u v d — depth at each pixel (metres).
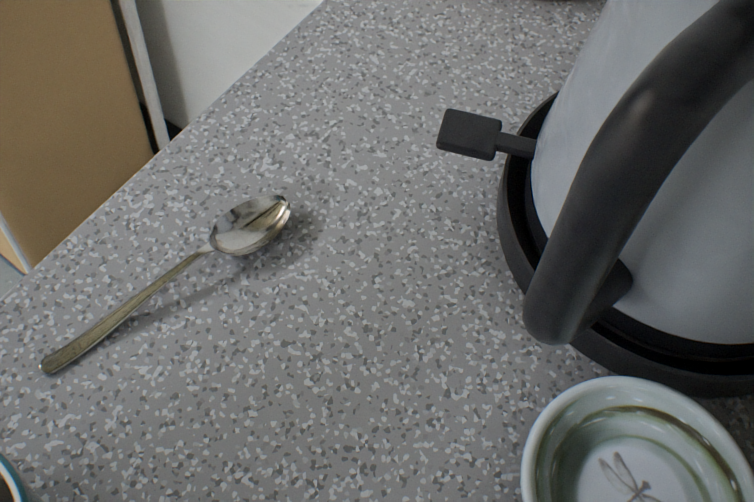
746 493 0.350
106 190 1.418
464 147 0.426
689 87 0.237
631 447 0.372
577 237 0.272
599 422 0.376
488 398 0.393
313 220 0.446
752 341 0.375
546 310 0.308
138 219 0.444
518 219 0.427
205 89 1.370
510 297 0.423
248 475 0.370
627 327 0.389
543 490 0.356
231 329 0.409
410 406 0.389
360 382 0.396
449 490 0.368
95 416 0.383
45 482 0.366
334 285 0.425
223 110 0.488
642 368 0.385
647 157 0.241
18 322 0.409
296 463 0.373
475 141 0.428
